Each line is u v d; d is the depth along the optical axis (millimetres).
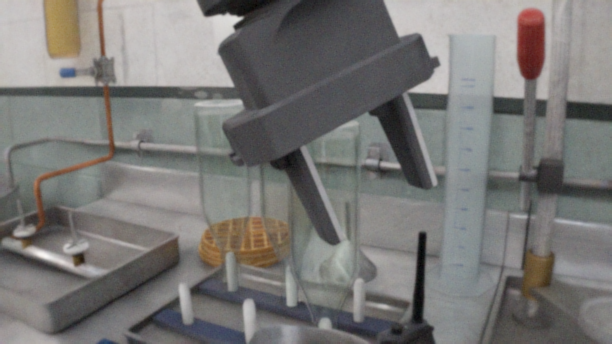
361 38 249
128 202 1264
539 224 636
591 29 735
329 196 986
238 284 819
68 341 659
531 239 823
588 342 608
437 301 756
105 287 752
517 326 661
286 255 931
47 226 1060
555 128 597
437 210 891
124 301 773
